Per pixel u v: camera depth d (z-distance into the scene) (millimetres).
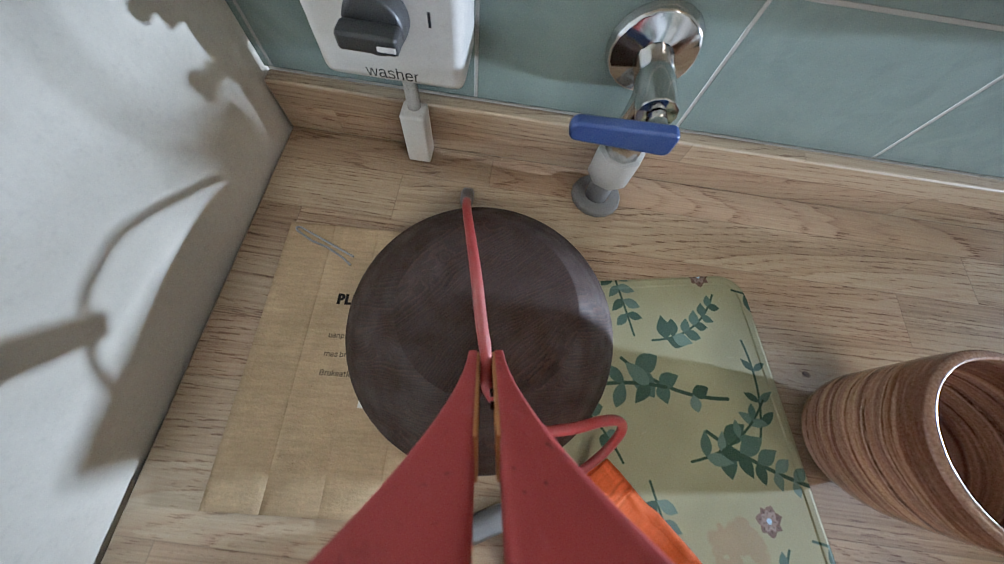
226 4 214
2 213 131
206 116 212
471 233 179
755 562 200
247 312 234
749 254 276
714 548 202
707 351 244
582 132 178
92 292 164
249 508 191
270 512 191
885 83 208
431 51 181
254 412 208
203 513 193
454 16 163
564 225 274
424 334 181
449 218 219
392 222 265
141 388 195
